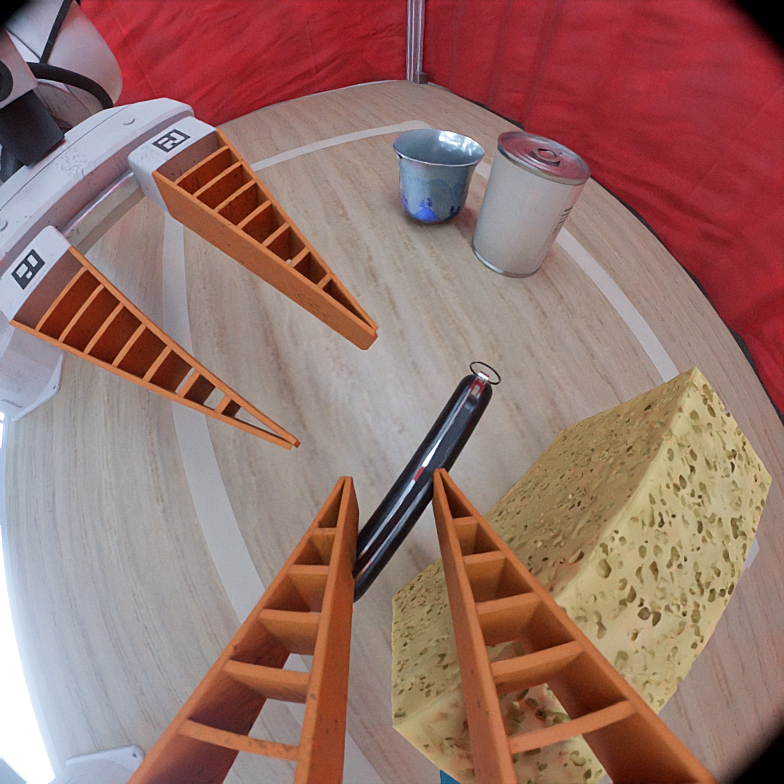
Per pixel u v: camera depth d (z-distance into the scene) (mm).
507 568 56
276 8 263
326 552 73
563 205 160
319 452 194
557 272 243
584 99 249
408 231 262
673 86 142
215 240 101
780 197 113
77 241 78
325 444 196
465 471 186
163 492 185
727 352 209
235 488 186
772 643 97
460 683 52
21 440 201
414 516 89
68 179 61
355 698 133
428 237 258
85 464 192
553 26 197
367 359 216
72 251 64
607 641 51
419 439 195
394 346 219
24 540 161
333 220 272
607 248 258
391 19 341
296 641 51
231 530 176
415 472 94
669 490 65
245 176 94
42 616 135
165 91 316
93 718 105
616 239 264
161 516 178
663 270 250
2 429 210
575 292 234
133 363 78
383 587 163
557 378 206
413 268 245
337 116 388
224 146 87
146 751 100
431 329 223
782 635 96
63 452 196
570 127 302
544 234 188
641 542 61
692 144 168
